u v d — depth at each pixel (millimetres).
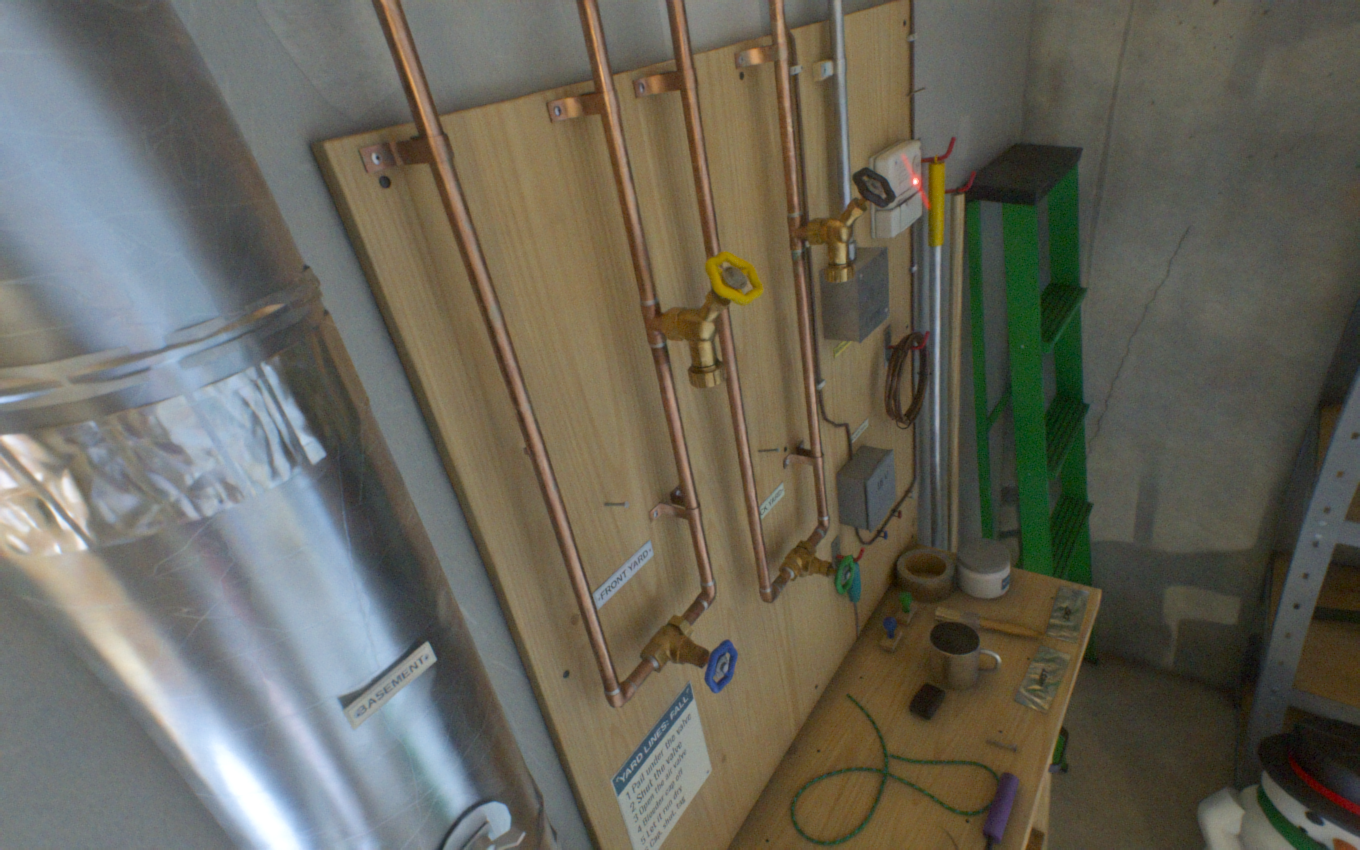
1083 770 2005
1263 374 1711
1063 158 1545
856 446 1215
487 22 549
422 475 565
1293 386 1695
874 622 1399
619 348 696
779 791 1133
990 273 1729
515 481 618
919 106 1222
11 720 408
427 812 412
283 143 452
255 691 339
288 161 455
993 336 1850
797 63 853
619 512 737
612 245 666
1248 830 1511
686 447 735
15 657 403
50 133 249
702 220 709
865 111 1028
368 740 376
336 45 467
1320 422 1605
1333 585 1766
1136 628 2207
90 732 431
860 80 1000
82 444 274
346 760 373
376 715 374
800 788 1132
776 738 1144
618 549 746
